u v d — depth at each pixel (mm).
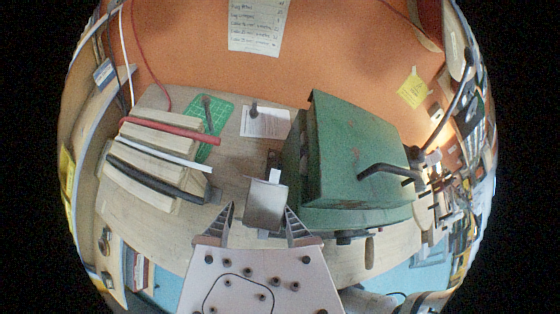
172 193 137
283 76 449
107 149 338
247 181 367
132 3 109
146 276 425
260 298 50
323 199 128
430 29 117
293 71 428
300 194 176
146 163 137
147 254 194
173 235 248
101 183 198
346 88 446
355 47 320
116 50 250
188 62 403
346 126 178
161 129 168
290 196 207
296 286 57
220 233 110
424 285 720
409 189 158
